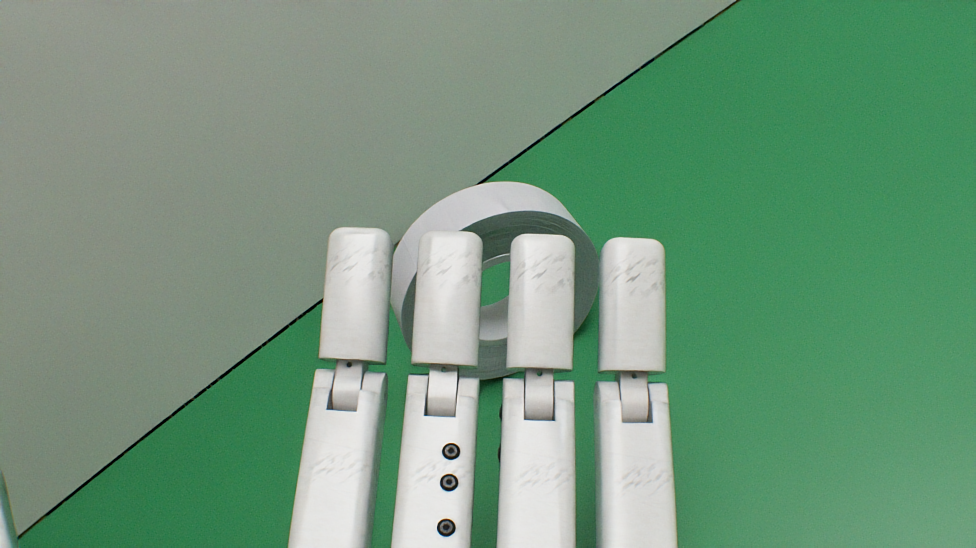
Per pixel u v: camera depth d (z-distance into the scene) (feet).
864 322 0.744
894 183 0.853
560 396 0.491
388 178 1.103
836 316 0.766
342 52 0.972
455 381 0.499
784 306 0.805
